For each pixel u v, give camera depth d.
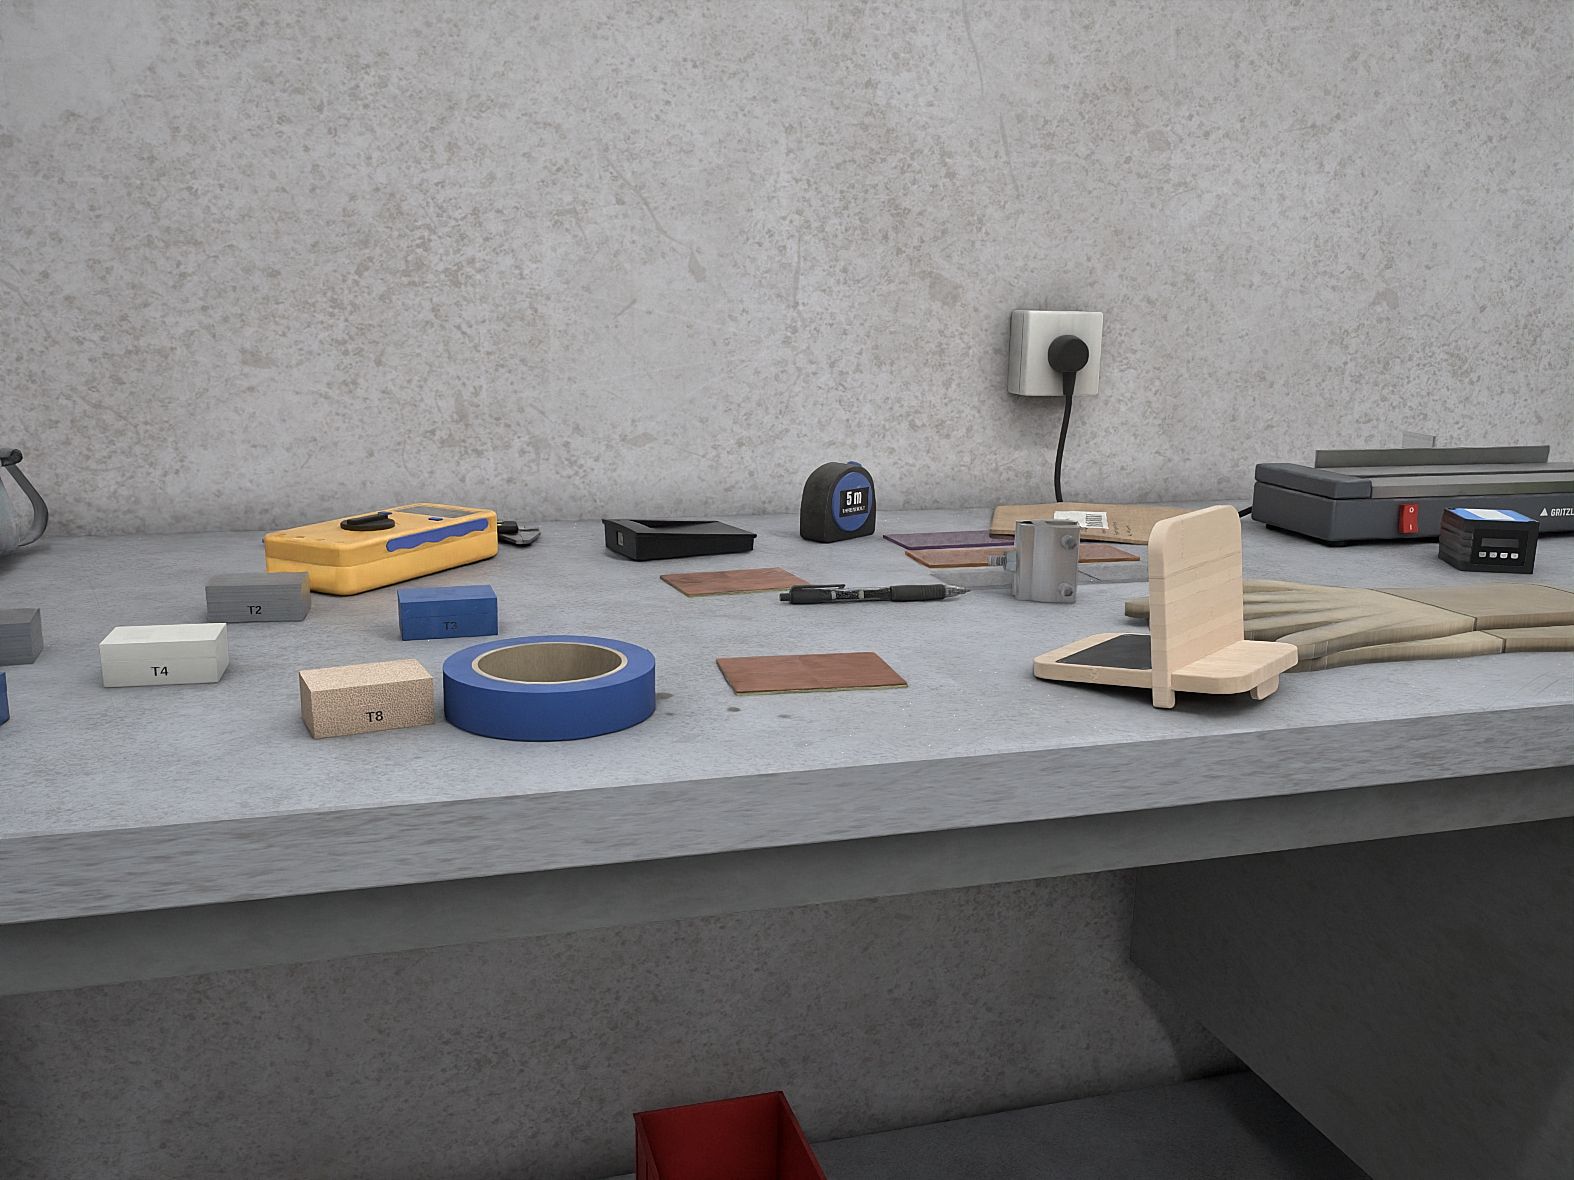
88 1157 1.315
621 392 1.297
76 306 1.151
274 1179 1.373
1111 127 1.377
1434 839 1.069
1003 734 0.703
